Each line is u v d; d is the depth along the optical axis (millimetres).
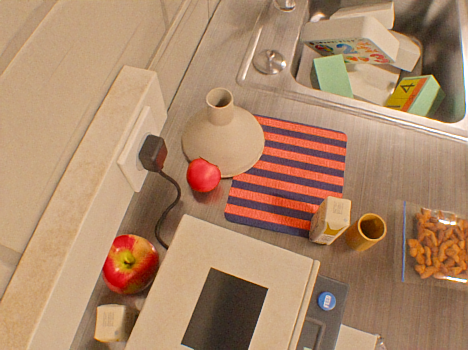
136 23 454
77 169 375
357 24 684
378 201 584
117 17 404
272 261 402
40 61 299
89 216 360
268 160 615
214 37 749
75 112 376
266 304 381
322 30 750
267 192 588
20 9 260
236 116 569
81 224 349
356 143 633
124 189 434
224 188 594
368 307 509
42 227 346
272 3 796
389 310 507
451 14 831
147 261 475
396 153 624
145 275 470
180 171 608
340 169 607
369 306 510
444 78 792
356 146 630
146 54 512
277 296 385
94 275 407
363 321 500
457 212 574
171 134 641
